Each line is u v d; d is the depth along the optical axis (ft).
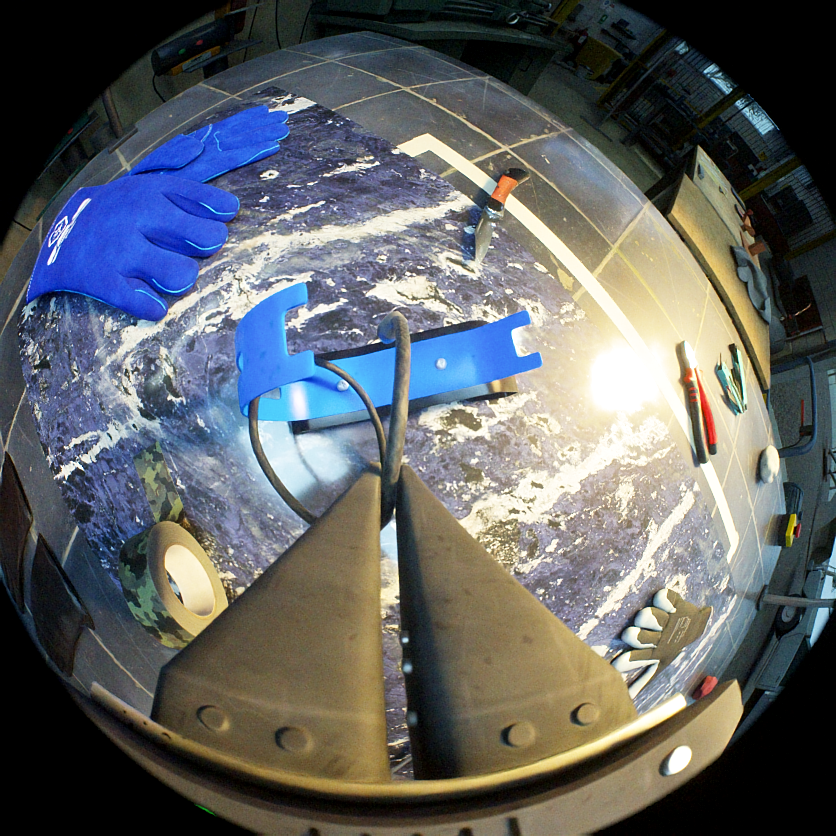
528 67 3.261
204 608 0.509
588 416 0.900
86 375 0.570
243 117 0.726
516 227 0.947
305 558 0.198
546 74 6.614
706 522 1.018
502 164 0.994
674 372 1.049
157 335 0.651
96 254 0.486
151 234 0.591
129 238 0.537
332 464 0.724
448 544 0.236
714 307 1.260
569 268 0.973
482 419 0.819
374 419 0.684
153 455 0.615
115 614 0.490
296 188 0.790
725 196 2.312
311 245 0.778
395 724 0.642
